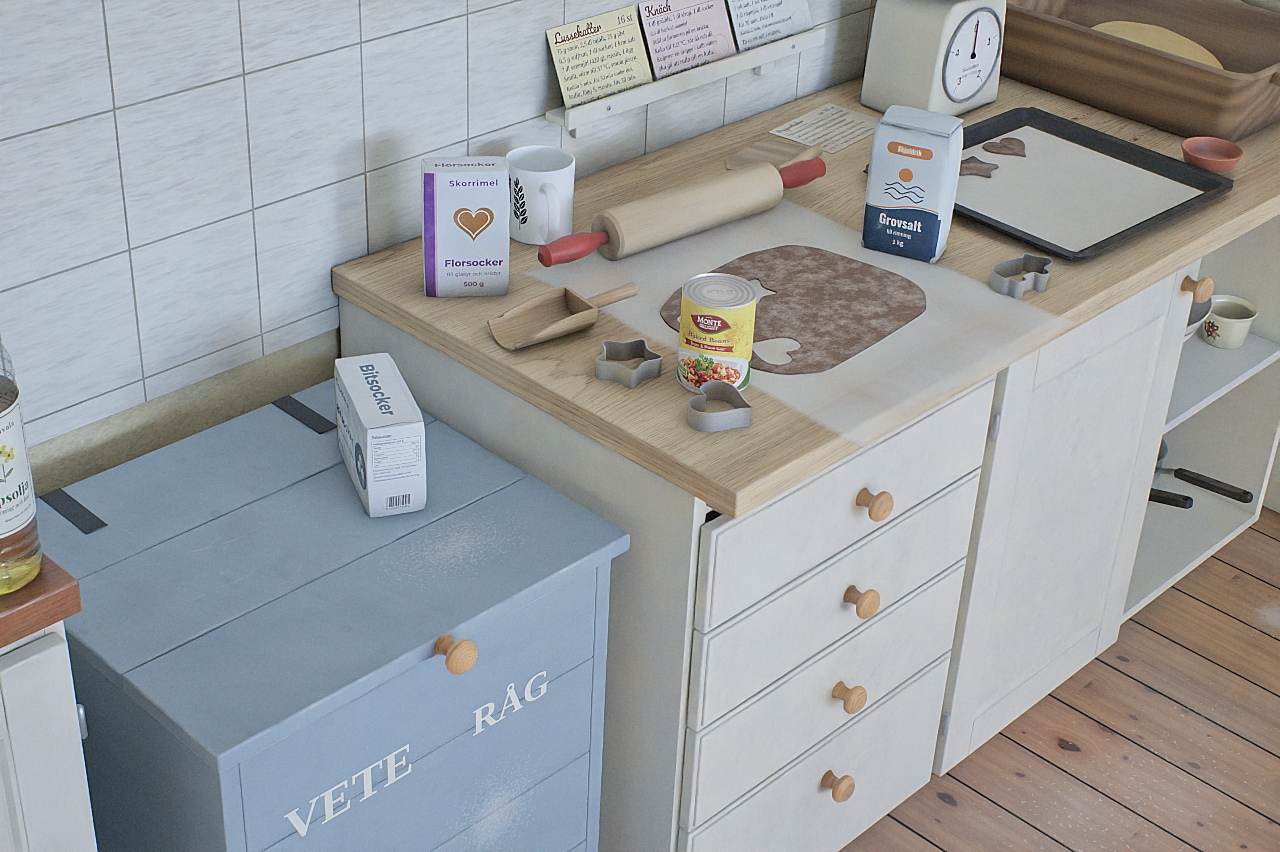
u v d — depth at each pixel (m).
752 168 2.252
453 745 1.810
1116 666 2.842
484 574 1.788
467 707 1.802
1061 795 2.588
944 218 2.153
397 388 1.875
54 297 1.859
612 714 2.036
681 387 1.911
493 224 2.020
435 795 1.821
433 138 2.147
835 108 2.592
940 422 2.065
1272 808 2.584
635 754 2.031
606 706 2.038
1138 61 2.528
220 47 1.885
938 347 2.009
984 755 2.653
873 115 2.579
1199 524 2.974
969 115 2.595
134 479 1.902
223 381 2.073
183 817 1.674
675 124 2.451
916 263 2.183
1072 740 2.689
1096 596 2.617
